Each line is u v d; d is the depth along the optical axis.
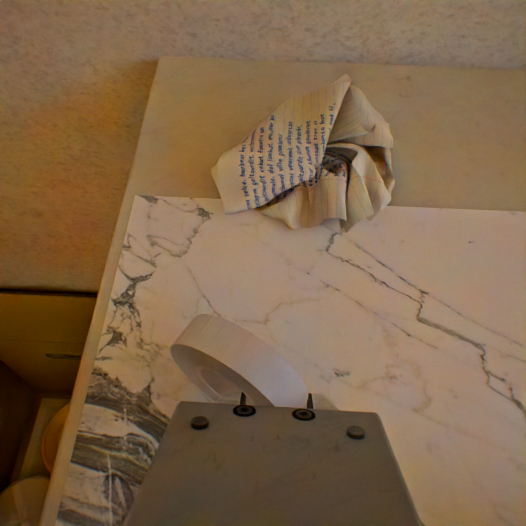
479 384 0.284
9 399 1.105
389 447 0.152
